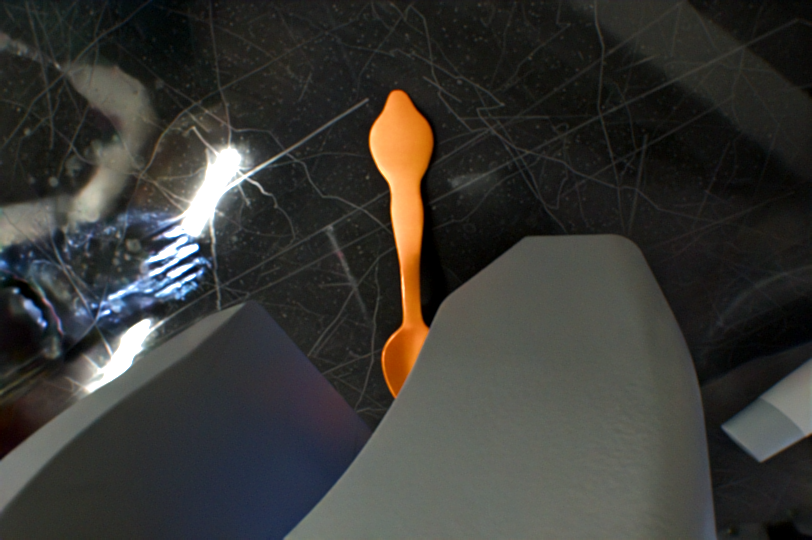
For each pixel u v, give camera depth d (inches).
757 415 4.99
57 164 5.95
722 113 4.62
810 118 4.50
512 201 5.33
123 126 5.61
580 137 4.93
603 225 5.28
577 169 5.08
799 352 5.54
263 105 5.27
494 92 4.88
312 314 6.32
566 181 5.15
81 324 7.02
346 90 5.08
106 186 5.98
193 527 2.91
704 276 5.34
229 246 6.08
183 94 5.34
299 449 3.80
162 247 6.24
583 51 4.58
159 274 6.42
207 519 3.02
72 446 2.41
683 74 4.53
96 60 5.31
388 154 5.24
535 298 2.10
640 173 4.99
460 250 5.66
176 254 6.25
